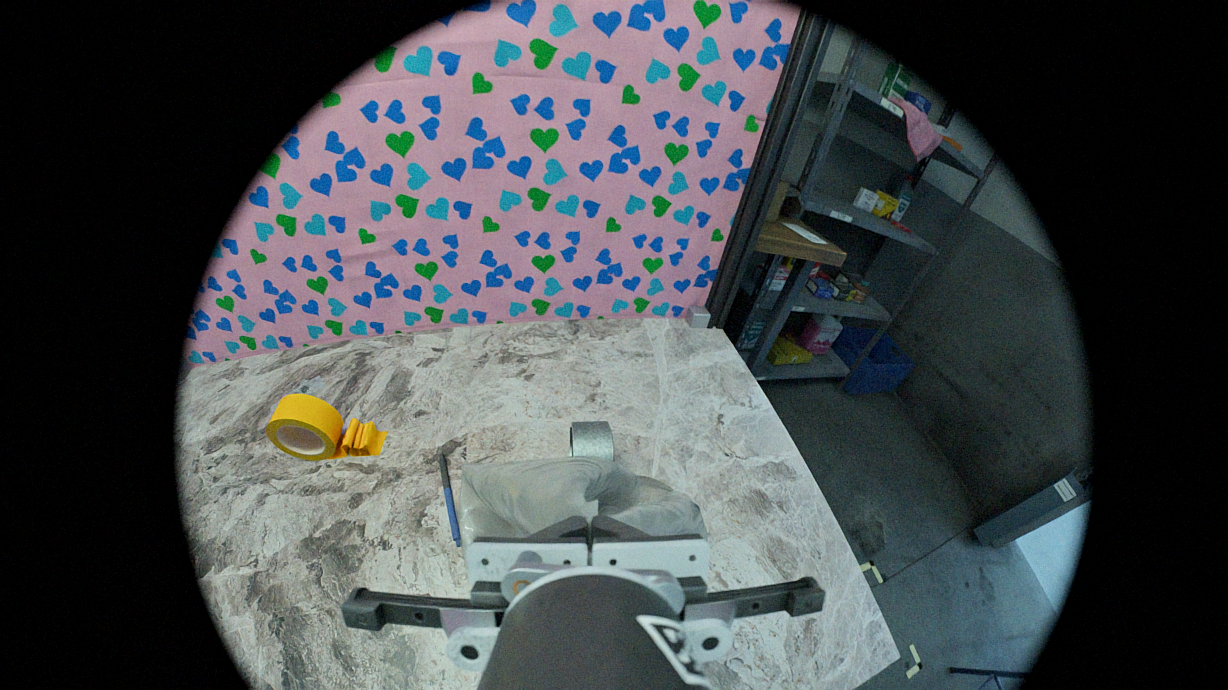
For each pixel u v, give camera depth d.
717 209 0.522
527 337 0.592
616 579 0.084
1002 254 1.165
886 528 1.301
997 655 0.956
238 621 0.233
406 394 0.469
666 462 0.472
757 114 0.394
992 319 1.300
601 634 0.060
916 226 1.377
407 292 0.496
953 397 1.598
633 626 0.065
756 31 0.294
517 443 0.451
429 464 0.407
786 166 1.059
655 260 0.582
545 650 0.056
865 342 2.050
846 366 1.791
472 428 0.453
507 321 0.607
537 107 0.339
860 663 0.329
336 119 0.265
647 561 0.115
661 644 0.062
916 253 1.535
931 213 1.316
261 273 0.366
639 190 0.470
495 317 0.593
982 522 1.415
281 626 0.248
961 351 1.508
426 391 0.479
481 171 0.387
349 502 0.352
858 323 1.942
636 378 0.568
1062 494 0.903
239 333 0.417
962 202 1.270
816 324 1.655
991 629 1.032
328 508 0.340
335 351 0.500
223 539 0.276
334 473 0.369
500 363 0.540
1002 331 1.261
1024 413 1.209
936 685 0.884
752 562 0.398
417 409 0.456
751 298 1.190
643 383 0.563
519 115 0.342
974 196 0.910
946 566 1.215
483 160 0.376
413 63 0.251
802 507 0.461
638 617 0.068
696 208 0.514
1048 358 1.058
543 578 0.086
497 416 0.473
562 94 0.333
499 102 0.321
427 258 0.464
